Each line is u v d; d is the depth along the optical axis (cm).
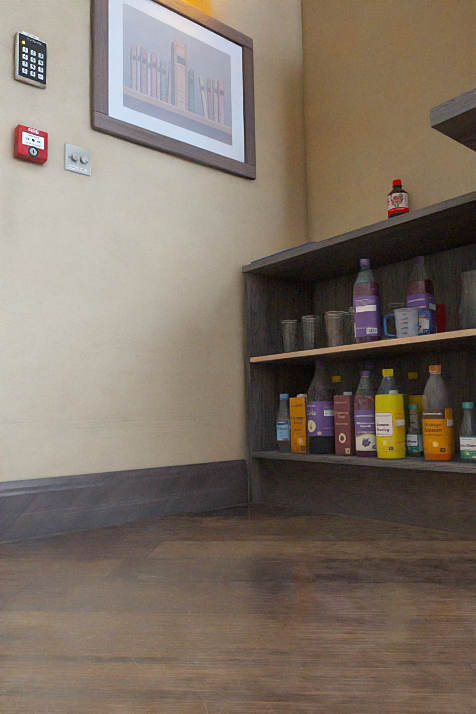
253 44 237.7
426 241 183.3
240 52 230.5
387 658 77.7
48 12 179.5
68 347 174.3
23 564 130.8
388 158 218.7
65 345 173.7
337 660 77.4
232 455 211.9
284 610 97.2
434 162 203.2
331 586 109.8
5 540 155.9
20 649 83.3
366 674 73.2
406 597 102.5
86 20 187.9
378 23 225.1
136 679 73.1
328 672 73.9
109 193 188.0
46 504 163.9
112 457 180.6
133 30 198.1
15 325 164.5
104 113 186.2
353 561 127.4
